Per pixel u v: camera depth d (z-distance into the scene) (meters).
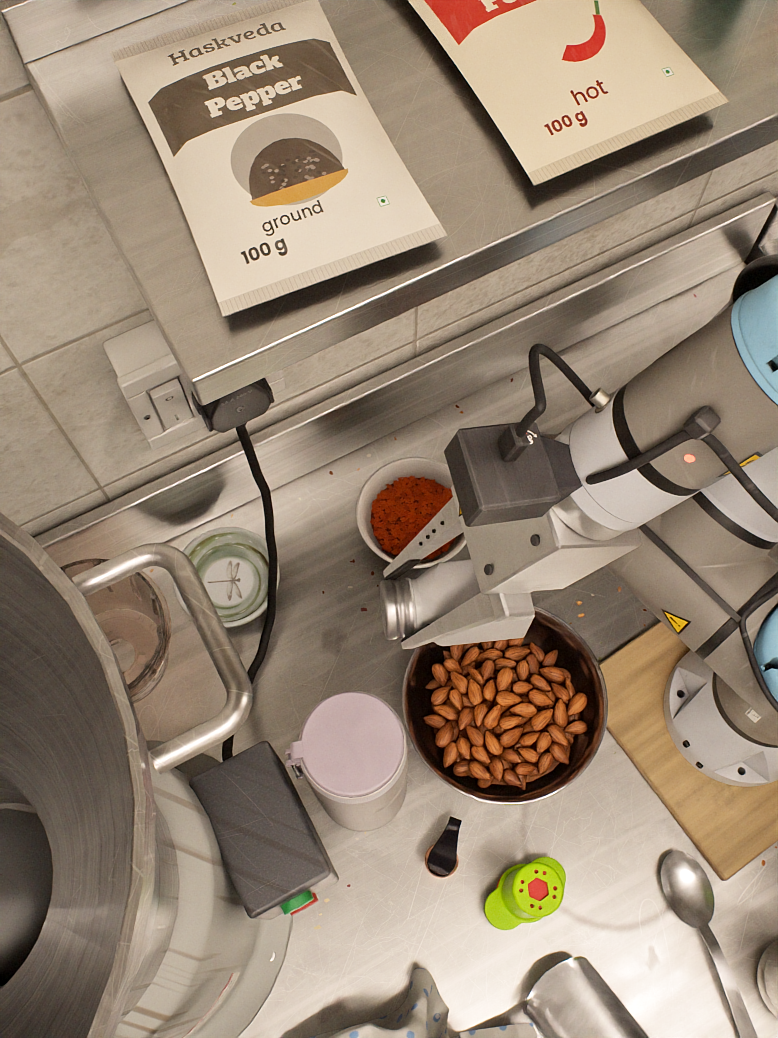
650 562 0.747
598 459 0.486
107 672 0.335
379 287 0.429
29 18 0.459
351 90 0.452
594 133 0.446
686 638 0.755
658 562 0.744
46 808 0.479
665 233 0.969
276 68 0.449
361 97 0.455
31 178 0.545
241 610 0.928
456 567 0.668
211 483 0.907
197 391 0.421
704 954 0.828
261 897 0.658
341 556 0.958
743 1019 0.797
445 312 0.890
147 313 0.689
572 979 0.798
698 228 0.974
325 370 0.872
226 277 0.419
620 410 0.477
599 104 0.446
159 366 0.681
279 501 0.980
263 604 0.917
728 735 0.809
